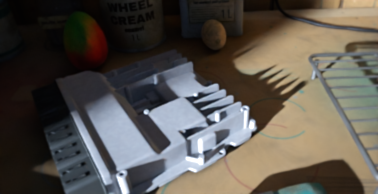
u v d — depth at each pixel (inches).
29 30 24.82
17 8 25.99
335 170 12.14
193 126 12.75
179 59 16.82
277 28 22.64
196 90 15.45
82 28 17.38
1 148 14.05
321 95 16.04
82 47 17.28
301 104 15.53
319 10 25.10
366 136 13.52
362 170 12.05
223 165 12.67
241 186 11.80
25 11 26.16
